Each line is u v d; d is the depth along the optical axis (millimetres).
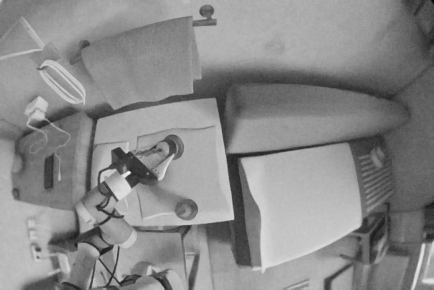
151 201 515
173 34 248
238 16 371
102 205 266
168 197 518
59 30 234
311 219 753
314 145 946
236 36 456
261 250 660
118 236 278
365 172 812
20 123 539
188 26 237
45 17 154
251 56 557
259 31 429
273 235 742
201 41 472
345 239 1027
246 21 390
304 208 777
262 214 750
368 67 475
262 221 731
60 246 729
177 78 378
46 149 493
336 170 832
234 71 647
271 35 442
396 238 551
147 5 294
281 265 1030
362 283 658
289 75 670
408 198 518
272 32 428
